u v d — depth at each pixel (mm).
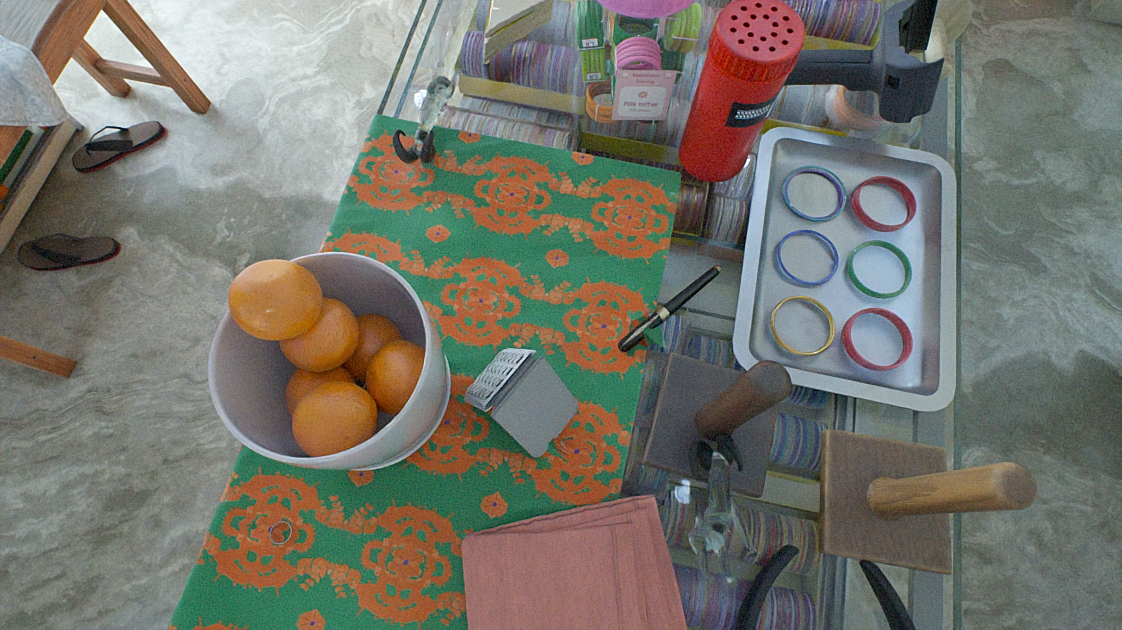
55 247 1657
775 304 599
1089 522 1449
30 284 1639
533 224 628
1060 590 1398
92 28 1941
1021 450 1506
